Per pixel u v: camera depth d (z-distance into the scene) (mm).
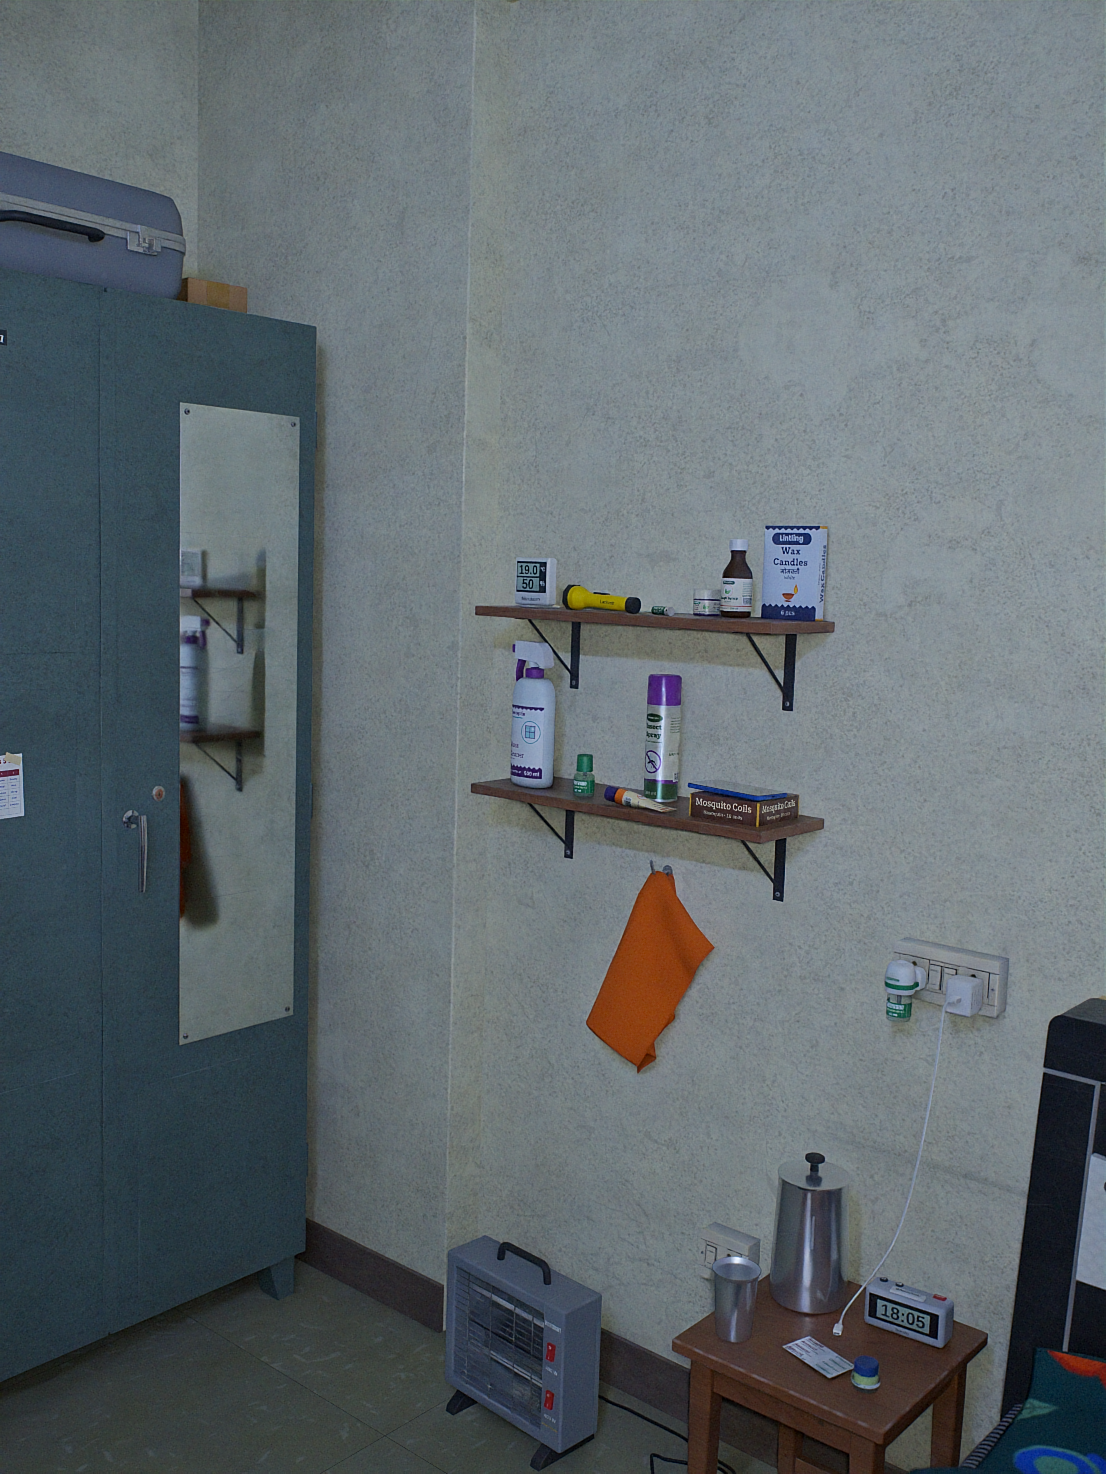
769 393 2362
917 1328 2046
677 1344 2036
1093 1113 1825
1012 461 2102
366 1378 2716
